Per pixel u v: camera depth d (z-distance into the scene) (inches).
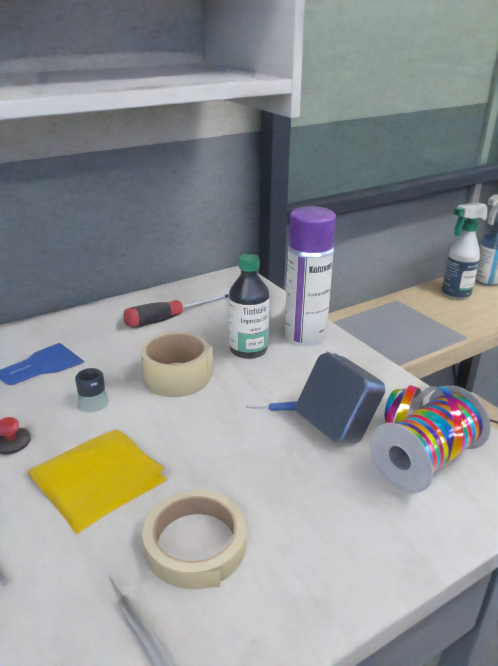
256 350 33.27
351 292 54.64
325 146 45.54
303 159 44.95
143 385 31.33
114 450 25.96
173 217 41.11
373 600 20.24
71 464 25.28
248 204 44.05
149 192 39.31
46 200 35.88
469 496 24.46
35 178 34.97
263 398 30.35
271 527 23.00
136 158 37.78
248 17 32.03
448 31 47.10
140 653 18.59
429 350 47.24
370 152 48.30
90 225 38.10
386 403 27.31
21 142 33.68
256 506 23.94
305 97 42.61
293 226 31.80
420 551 22.03
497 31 50.01
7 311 37.64
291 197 45.94
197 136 39.39
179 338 32.44
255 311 31.94
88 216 37.76
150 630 18.91
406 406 26.19
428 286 57.90
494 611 29.03
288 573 21.17
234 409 29.54
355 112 45.65
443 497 24.40
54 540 22.42
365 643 19.01
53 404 29.85
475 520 23.34
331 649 18.72
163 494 24.50
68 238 37.69
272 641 18.94
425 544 22.31
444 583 20.83
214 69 33.46
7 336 35.76
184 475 25.47
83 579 20.93
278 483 25.07
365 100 45.66
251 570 21.28
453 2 46.08
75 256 38.48
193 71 32.56
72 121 34.68
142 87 26.98
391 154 49.67
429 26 45.85
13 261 36.44
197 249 43.36
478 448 27.05
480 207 51.64
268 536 22.62
